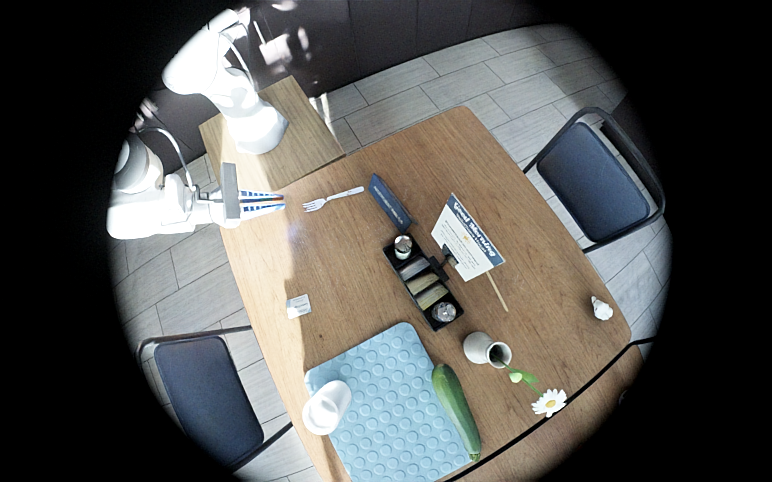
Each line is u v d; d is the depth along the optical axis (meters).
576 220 0.735
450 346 0.500
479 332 0.466
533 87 1.671
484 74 1.714
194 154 1.442
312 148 0.743
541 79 1.698
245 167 0.732
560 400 0.259
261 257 0.568
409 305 0.527
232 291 1.296
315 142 0.749
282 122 0.767
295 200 0.609
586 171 0.639
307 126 0.769
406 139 0.653
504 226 0.573
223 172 0.440
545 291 0.525
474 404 0.464
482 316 0.515
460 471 0.425
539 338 0.496
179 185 0.392
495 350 0.439
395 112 1.618
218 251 1.367
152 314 1.263
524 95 1.646
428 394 0.471
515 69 1.730
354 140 1.560
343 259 0.561
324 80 1.494
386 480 0.423
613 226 0.627
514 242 0.560
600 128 1.540
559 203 1.391
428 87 1.681
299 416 0.466
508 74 1.713
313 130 0.763
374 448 0.443
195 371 0.520
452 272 0.545
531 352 0.489
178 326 1.243
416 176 0.619
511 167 0.619
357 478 0.425
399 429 0.453
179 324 1.246
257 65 1.200
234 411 0.549
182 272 1.335
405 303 0.528
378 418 0.460
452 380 0.433
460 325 0.511
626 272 1.254
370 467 0.432
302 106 0.797
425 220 0.583
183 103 1.139
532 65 1.746
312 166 0.723
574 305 0.513
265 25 1.039
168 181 0.376
